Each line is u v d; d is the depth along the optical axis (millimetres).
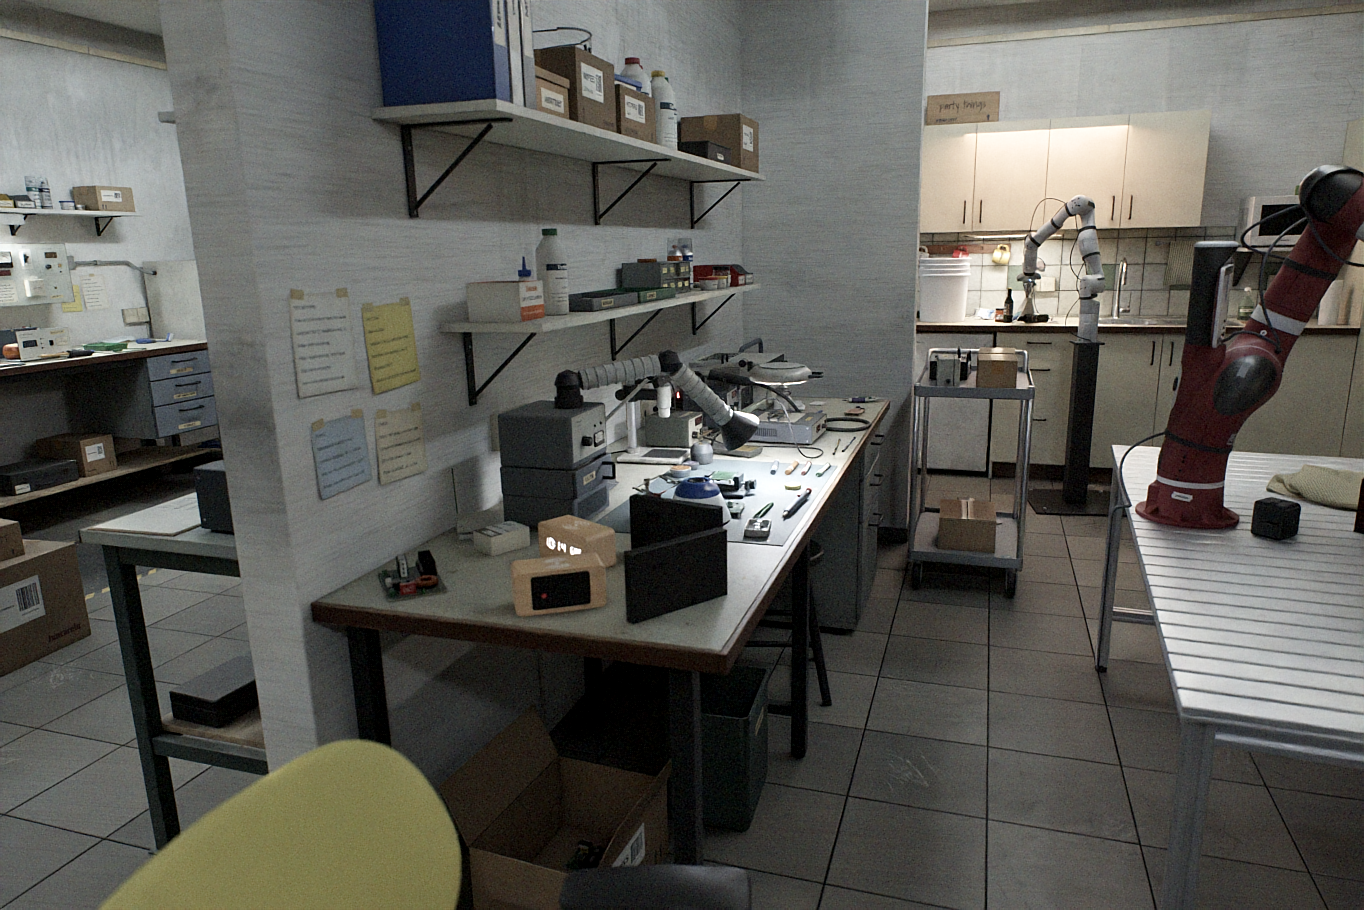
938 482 5246
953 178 5234
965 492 5026
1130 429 4997
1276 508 1868
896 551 4087
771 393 3243
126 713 2770
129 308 5492
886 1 3710
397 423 1761
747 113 3983
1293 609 1533
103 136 5272
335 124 1553
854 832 2144
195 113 1371
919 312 5615
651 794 1888
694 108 3371
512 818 1961
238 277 1416
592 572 1491
